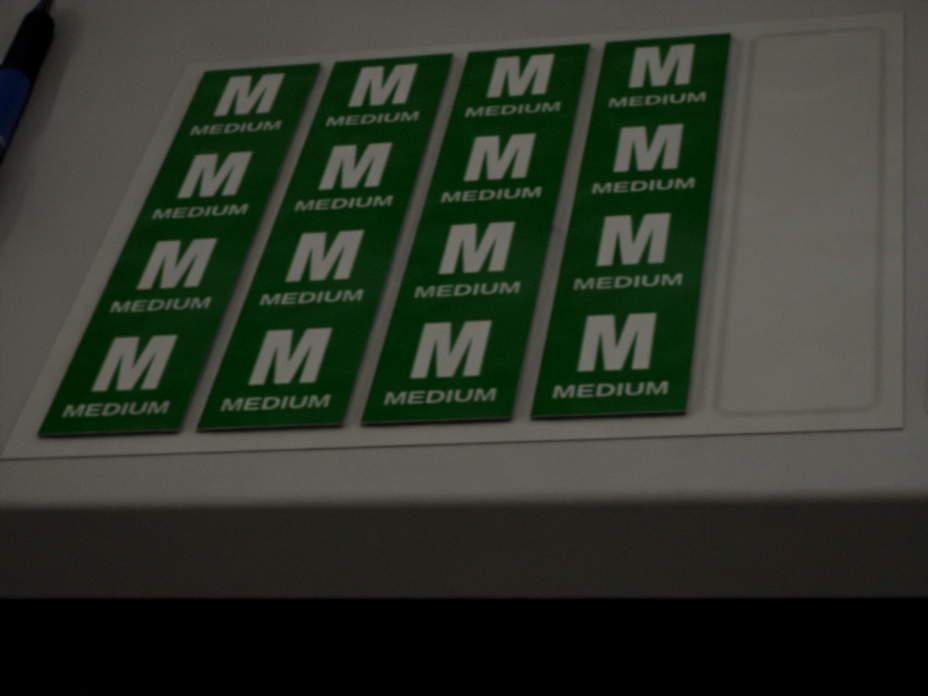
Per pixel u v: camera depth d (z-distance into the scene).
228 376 0.496
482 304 0.501
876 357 0.465
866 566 0.446
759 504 0.440
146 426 0.486
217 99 0.594
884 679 0.507
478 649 1.265
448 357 0.488
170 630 1.300
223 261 0.532
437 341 0.493
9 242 0.558
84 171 0.579
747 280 0.494
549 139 0.551
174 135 0.586
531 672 1.269
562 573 0.461
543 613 1.260
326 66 0.601
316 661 1.297
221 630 1.294
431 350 0.491
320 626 1.283
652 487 0.446
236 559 0.475
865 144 0.529
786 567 0.449
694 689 1.216
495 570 0.464
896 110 0.538
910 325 0.473
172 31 0.633
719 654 1.236
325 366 0.493
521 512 0.452
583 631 1.244
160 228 0.549
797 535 0.443
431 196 0.540
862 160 0.524
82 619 1.307
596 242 0.513
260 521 0.466
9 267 0.549
